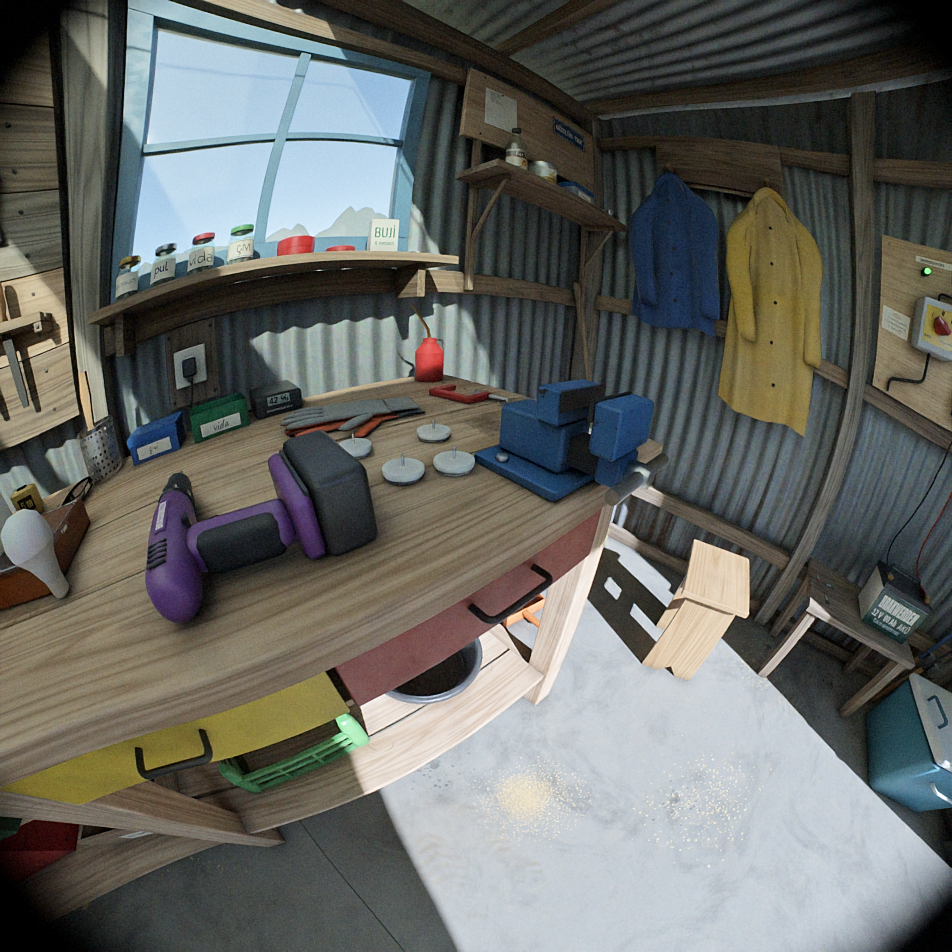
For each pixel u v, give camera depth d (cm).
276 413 61.0
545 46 41.5
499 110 64.5
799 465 94.9
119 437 42.8
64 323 18.1
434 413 62.5
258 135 31.8
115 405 40.4
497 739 81.5
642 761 68.7
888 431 52.4
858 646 64.9
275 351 72.5
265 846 27.8
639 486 32.9
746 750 58.2
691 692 89.4
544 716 89.0
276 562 25.6
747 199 67.8
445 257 72.7
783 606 106.5
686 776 58.4
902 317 31.0
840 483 78.9
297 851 31.6
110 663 9.5
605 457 32.1
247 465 41.2
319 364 82.1
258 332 66.9
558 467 39.1
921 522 39.6
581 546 55.5
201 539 19.5
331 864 31.4
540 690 87.5
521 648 94.6
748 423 110.5
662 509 153.1
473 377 121.5
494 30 33.8
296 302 70.1
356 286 74.7
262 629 19.1
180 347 48.4
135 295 27.0
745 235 70.8
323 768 50.7
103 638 10.8
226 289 51.4
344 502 25.6
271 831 32.5
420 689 77.6
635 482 31.6
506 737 82.2
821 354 66.7
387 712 70.0
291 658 18.7
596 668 105.4
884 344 42.0
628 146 88.5
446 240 91.9
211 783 31.7
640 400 33.8
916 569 37.6
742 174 58.6
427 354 81.9
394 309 90.4
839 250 45.3
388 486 38.4
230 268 41.0
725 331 101.1
